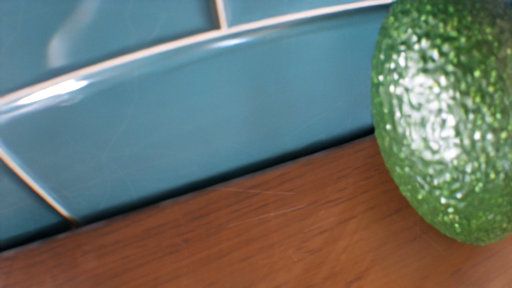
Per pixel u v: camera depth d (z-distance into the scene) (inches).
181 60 3.81
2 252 3.63
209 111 4.64
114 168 4.33
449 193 4.08
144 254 4.59
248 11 3.83
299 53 4.76
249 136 5.49
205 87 4.30
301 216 5.67
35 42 2.48
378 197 6.20
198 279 4.69
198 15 3.52
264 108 5.20
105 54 3.12
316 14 4.53
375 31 5.17
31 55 2.52
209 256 4.92
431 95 3.74
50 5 2.38
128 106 3.78
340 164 6.35
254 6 3.82
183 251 4.83
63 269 3.97
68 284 3.90
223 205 5.40
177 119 4.41
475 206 4.16
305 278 5.17
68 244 4.19
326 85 5.53
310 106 5.72
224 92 4.55
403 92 3.91
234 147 5.49
